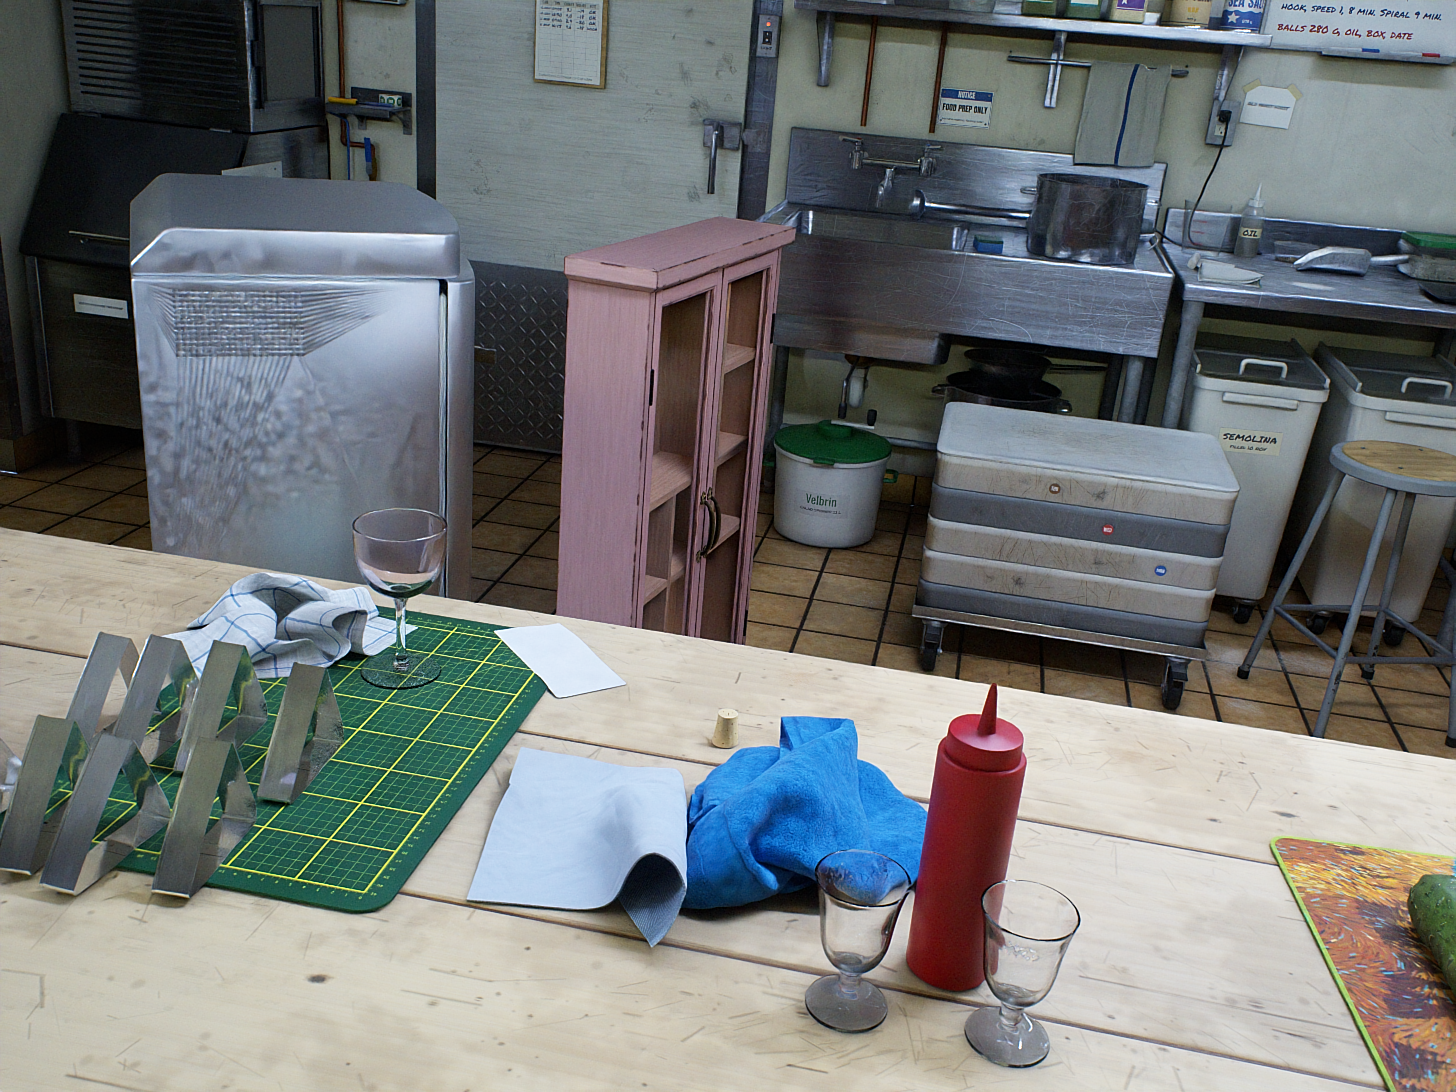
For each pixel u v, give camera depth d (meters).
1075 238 3.501
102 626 1.278
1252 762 1.214
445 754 1.109
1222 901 1.014
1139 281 3.416
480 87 4.198
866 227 4.020
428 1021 0.830
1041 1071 0.833
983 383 3.871
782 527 4.044
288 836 0.988
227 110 3.914
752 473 2.892
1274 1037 0.880
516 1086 0.787
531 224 4.312
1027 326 3.505
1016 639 3.517
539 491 4.259
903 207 4.090
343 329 2.726
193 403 2.673
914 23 3.942
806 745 1.025
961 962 0.884
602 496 2.383
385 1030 0.820
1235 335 3.940
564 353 4.434
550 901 0.942
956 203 4.057
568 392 2.345
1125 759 1.200
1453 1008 0.918
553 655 1.287
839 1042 0.841
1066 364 4.184
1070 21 3.579
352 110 4.173
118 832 0.975
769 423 4.351
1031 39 3.897
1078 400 4.214
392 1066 0.794
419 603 1.379
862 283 3.549
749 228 2.696
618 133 4.164
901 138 4.027
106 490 3.969
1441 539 3.496
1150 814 1.118
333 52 4.297
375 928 0.906
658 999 0.863
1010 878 1.017
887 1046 0.841
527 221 4.312
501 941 0.903
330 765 1.080
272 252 2.639
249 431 2.731
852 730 1.070
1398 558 3.294
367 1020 0.826
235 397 2.698
